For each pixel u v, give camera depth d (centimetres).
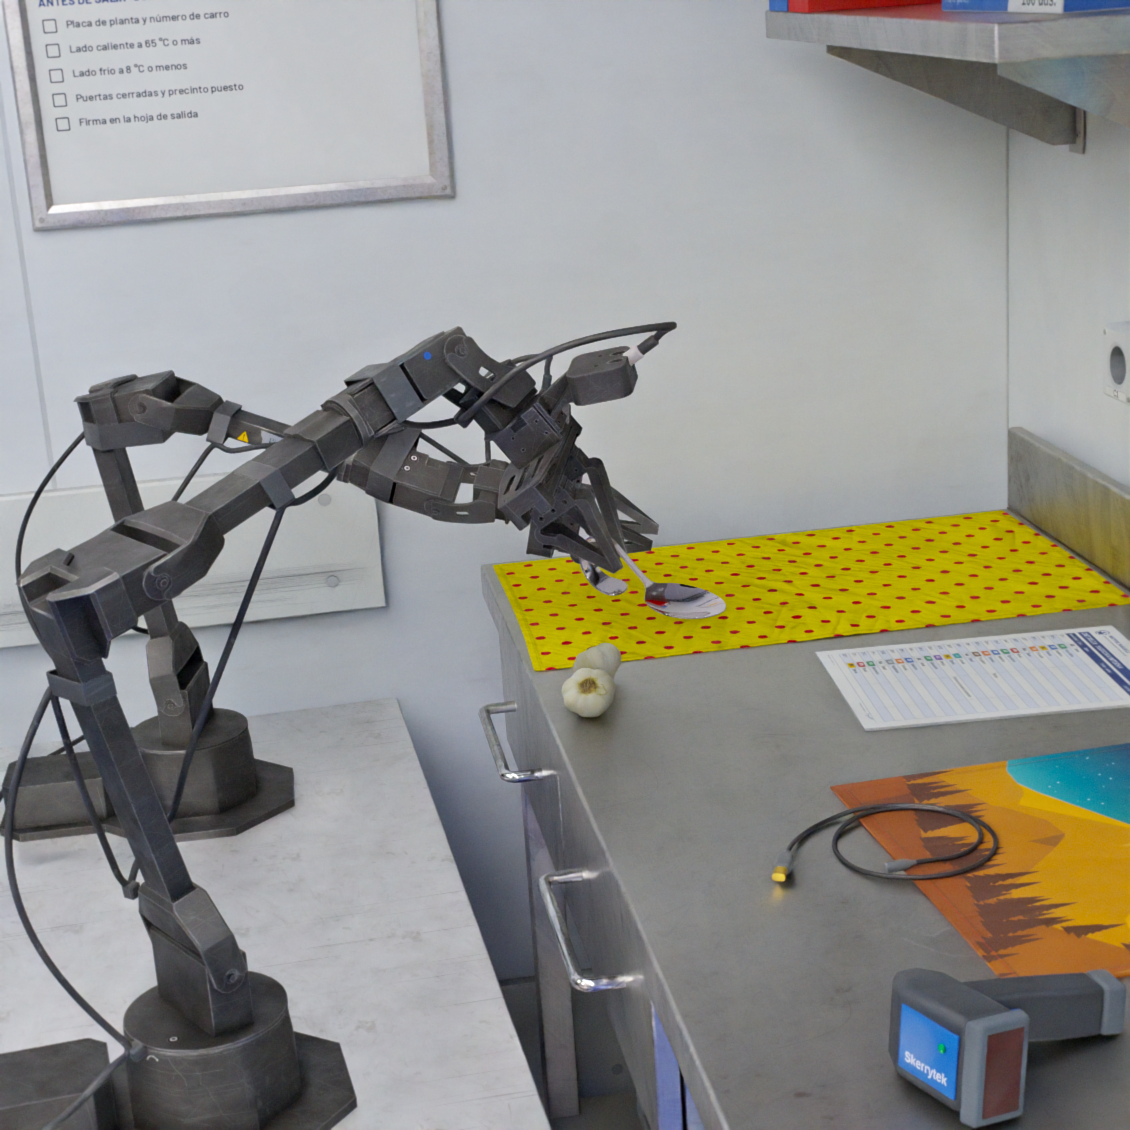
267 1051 150.4
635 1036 158.3
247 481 146.1
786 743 177.7
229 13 222.8
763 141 236.6
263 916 186.4
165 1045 148.5
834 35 196.8
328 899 188.9
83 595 137.0
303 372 235.4
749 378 244.2
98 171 225.2
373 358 236.2
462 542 244.0
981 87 217.3
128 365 231.9
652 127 234.1
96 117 223.6
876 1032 129.9
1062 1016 125.9
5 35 220.2
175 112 224.8
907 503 251.8
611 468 244.5
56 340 229.9
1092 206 219.3
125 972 177.6
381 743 226.1
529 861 241.3
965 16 170.9
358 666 246.2
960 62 216.2
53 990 175.2
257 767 219.2
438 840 200.1
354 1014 167.8
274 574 239.3
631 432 243.6
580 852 179.7
